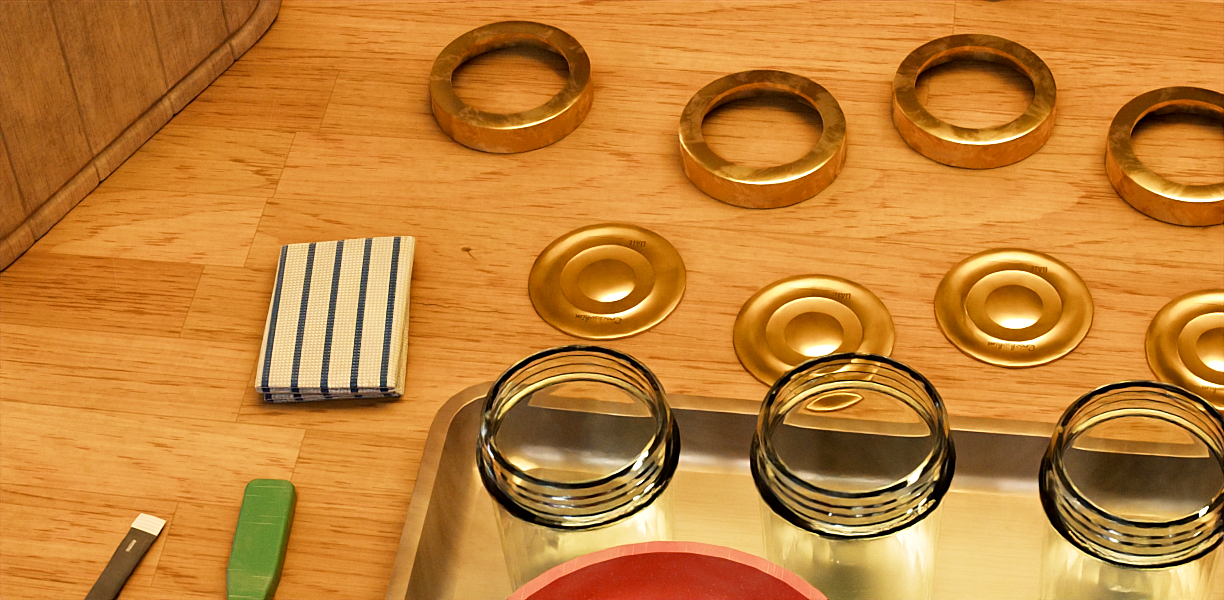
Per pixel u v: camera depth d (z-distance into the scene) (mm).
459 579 936
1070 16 1133
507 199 1074
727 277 1035
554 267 1043
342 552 949
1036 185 1060
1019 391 982
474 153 1095
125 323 1038
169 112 1119
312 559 948
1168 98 1070
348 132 1110
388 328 1006
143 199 1089
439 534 939
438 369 1010
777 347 1005
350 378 990
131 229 1077
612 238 1052
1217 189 1031
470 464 969
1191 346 991
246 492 961
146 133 1110
